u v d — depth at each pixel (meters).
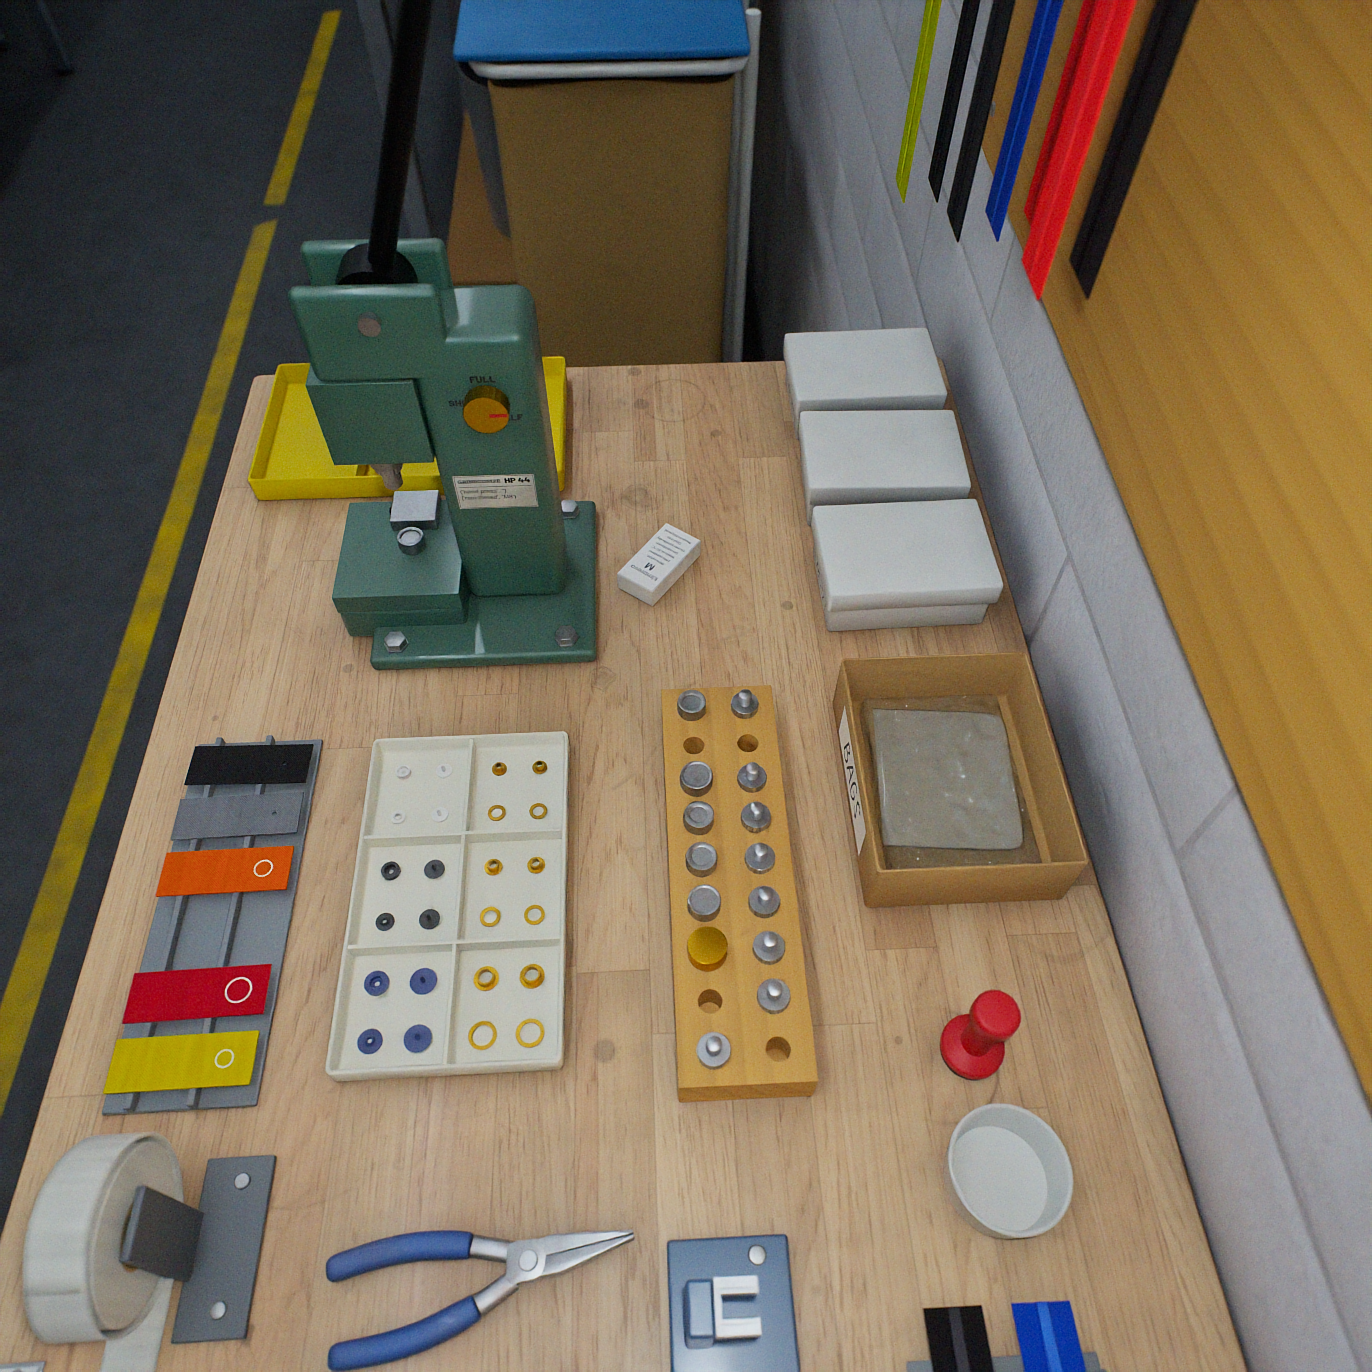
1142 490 0.524
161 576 1.965
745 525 0.811
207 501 2.079
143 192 2.712
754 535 0.805
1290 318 0.401
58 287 2.478
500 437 0.627
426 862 0.643
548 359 0.893
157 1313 0.508
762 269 2.244
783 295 1.944
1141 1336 0.505
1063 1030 0.588
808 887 0.637
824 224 1.492
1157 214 0.500
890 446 0.797
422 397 0.605
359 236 2.607
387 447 0.629
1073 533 0.663
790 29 1.741
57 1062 0.577
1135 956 0.599
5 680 1.827
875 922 0.624
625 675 0.728
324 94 3.009
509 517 0.682
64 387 2.273
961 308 0.875
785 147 1.846
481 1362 0.498
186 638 0.745
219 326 2.398
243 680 0.725
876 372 0.847
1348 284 0.368
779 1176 0.544
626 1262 0.522
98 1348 0.502
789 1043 0.554
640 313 1.646
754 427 0.876
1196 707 0.521
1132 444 0.532
